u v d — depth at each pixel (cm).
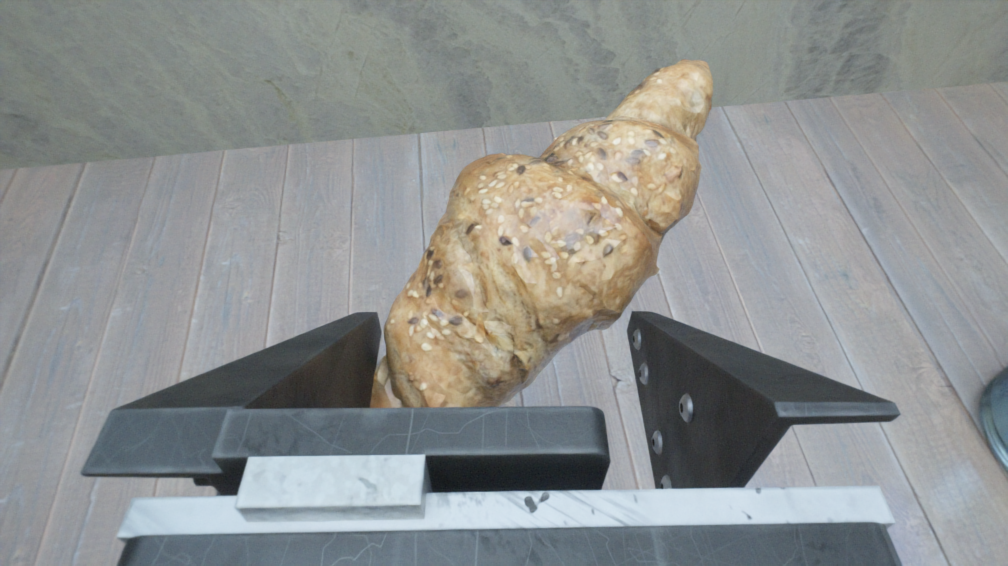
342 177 50.7
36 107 46.6
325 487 7.3
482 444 7.8
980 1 50.3
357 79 48.4
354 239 46.9
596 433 8.0
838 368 40.7
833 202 49.3
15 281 44.4
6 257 45.7
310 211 48.5
